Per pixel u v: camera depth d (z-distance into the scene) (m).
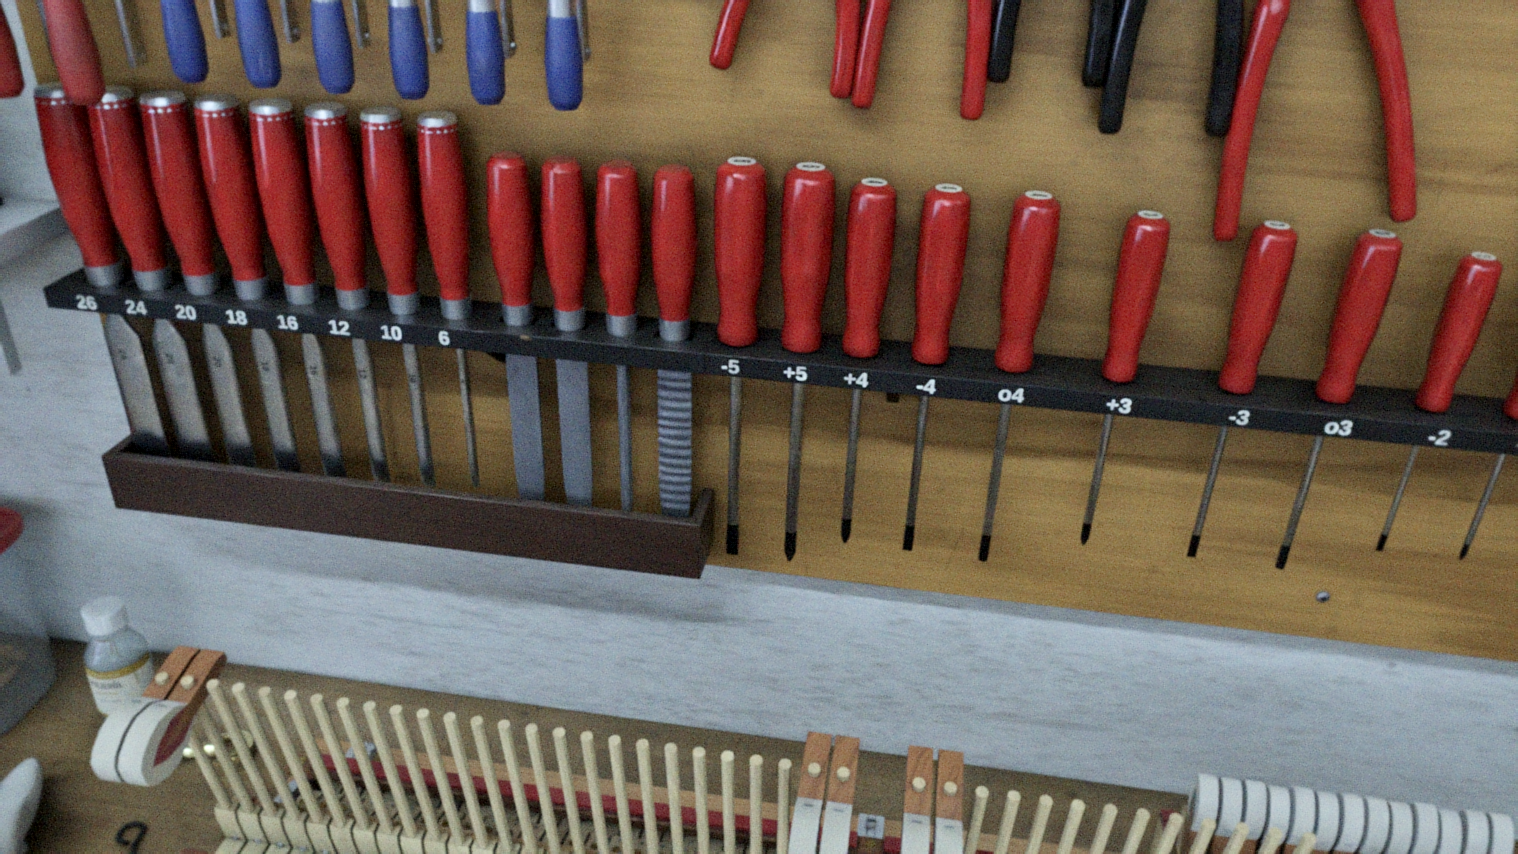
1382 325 0.667
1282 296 0.638
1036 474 0.749
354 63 0.687
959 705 0.876
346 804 0.698
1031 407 0.726
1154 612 0.785
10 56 0.638
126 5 0.666
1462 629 0.755
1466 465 0.700
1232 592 0.768
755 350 0.698
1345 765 0.847
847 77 0.625
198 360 0.807
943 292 0.659
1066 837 0.509
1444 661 0.792
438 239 0.693
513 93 0.681
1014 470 0.750
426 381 0.786
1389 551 0.736
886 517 0.782
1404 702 0.813
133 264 0.739
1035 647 0.839
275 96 0.704
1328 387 0.657
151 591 0.949
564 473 0.774
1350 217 0.641
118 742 0.512
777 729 0.916
